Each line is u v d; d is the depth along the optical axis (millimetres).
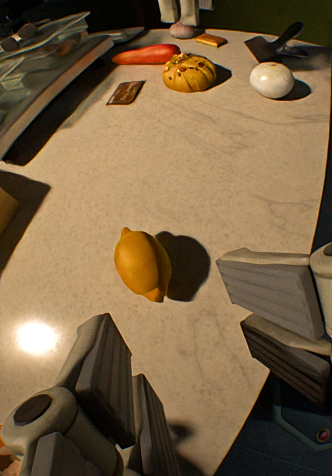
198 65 294
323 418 515
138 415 59
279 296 54
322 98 275
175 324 205
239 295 79
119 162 292
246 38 382
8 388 207
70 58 359
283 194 230
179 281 219
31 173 328
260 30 988
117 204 267
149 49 351
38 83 342
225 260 82
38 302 240
